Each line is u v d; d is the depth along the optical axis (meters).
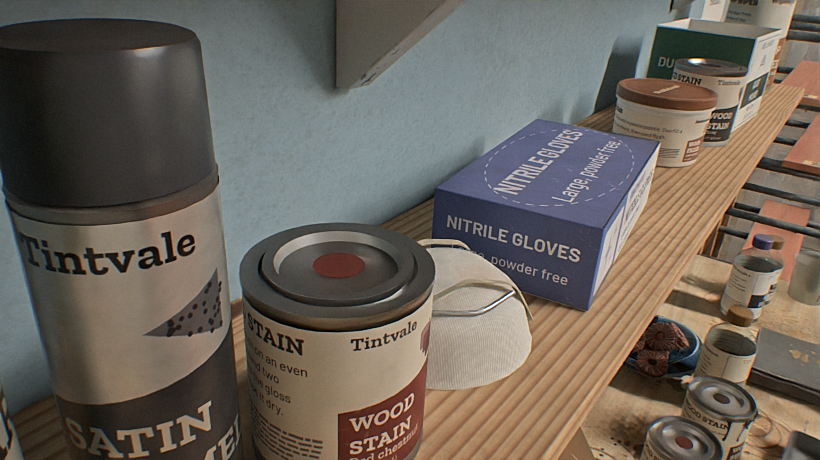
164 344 0.210
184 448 0.232
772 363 1.035
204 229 0.209
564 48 0.778
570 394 0.355
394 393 0.271
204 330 0.221
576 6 0.770
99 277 0.192
